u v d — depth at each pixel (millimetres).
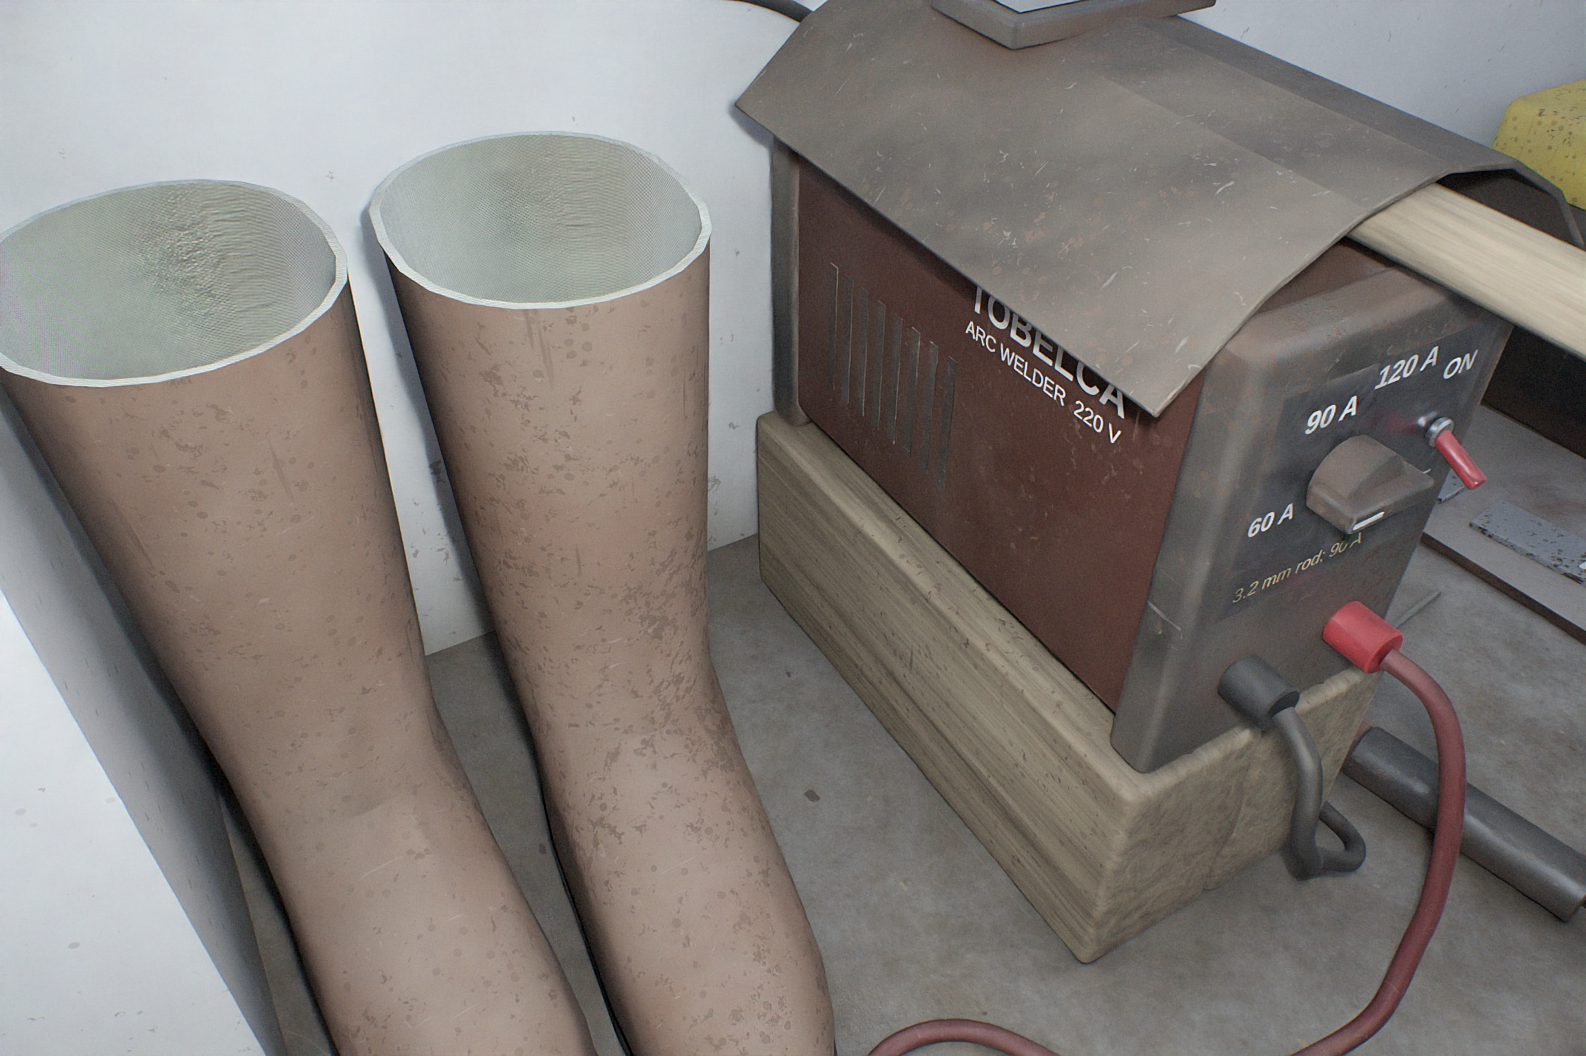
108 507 384
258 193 448
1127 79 434
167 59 489
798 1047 485
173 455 367
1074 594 505
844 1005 565
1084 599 500
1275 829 605
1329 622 503
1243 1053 548
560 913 601
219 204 456
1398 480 422
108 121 491
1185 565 433
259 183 534
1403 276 409
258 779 476
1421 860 626
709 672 557
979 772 605
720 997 485
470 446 435
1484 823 609
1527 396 910
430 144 562
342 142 542
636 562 468
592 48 576
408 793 505
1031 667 551
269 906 604
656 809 515
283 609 421
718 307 700
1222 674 482
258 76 510
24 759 350
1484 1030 556
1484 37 925
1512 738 688
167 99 497
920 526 628
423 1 526
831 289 602
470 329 393
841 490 650
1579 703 709
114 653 475
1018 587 541
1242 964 581
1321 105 405
